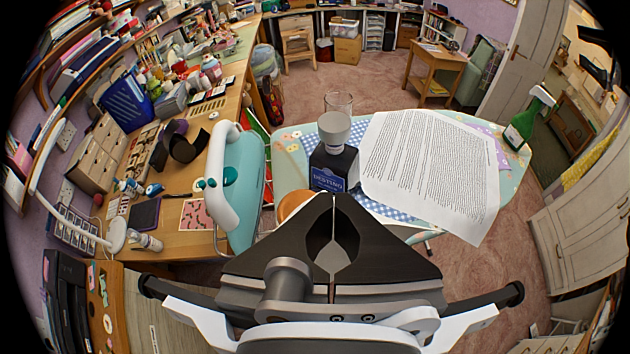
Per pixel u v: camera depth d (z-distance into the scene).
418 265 0.070
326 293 0.061
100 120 0.521
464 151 0.424
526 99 1.140
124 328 0.236
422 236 0.332
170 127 0.513
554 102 0.228
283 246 0.084
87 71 0.304
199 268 1.127
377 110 1.800
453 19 1.593
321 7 1.907
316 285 0.065
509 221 1.158
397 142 0.441
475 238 0.351
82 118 0.462
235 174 0.337
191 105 0.801
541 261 0.914
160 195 0.554
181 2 1.023
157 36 1.022
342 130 0.221
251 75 1.181
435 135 0.451
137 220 0.489
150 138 0.687
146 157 0.628
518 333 0.683
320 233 0.114
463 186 0.375
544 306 0.707
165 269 1.078
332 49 2.236
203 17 1.506
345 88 2.006
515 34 0.601
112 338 0.189
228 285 0.064
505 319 0.785
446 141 0.440
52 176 0.268
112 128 0.607
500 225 1.154
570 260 0.561
